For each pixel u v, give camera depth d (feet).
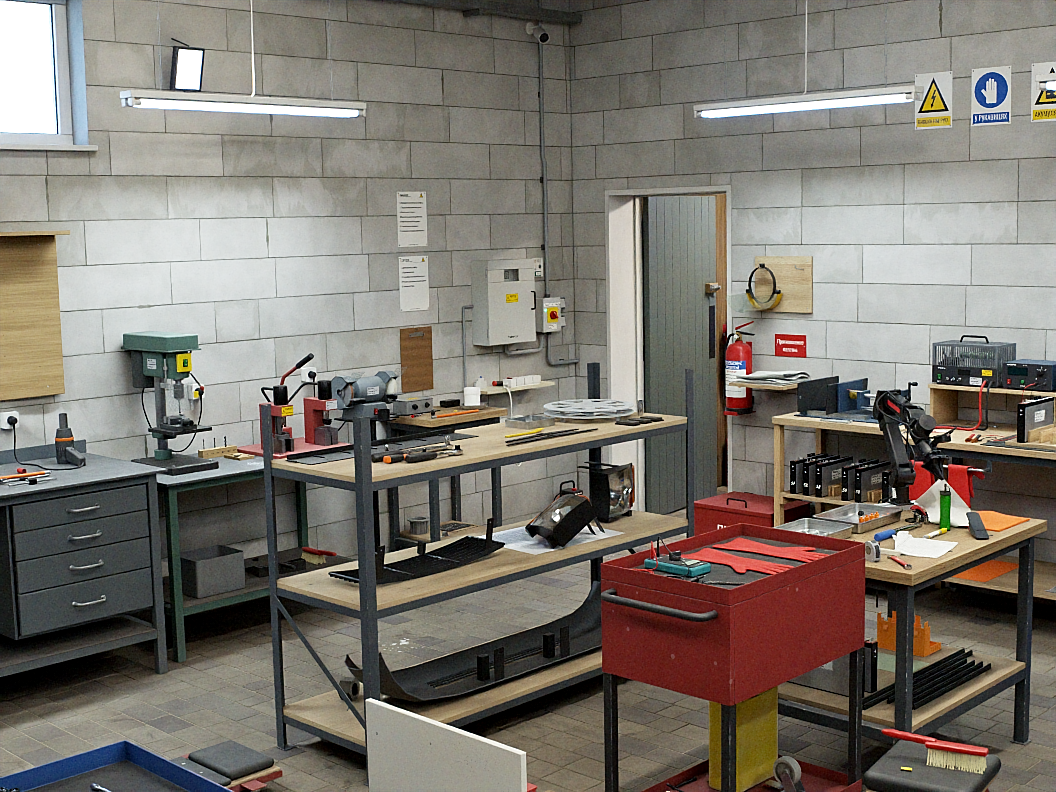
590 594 19.305
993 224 21.504
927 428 15.509
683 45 25.329
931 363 22.499
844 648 13.189
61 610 17.965
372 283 24.095
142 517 18.741
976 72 21.419
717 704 13.624
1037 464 19.180
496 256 26.215
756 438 25.084
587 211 27.376
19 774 8.363
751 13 24.224
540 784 15.061
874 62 22.655
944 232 22.098
